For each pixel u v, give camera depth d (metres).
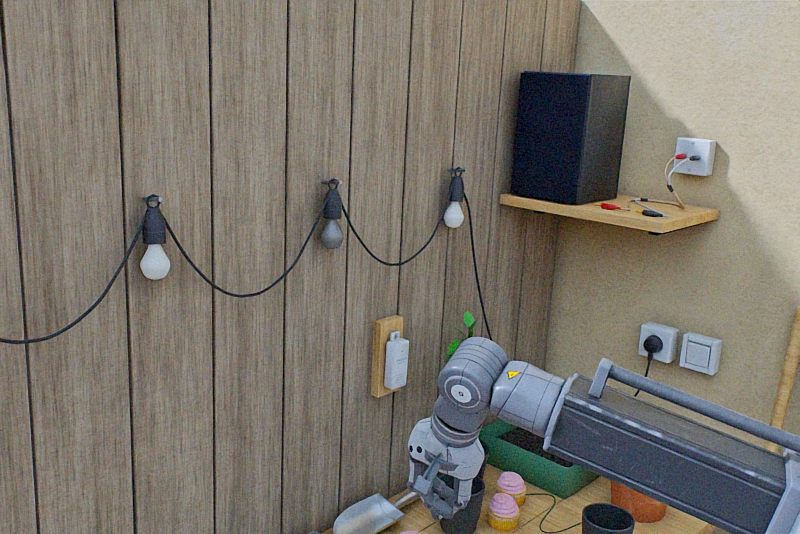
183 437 1.194
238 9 1.115
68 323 1.026
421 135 1.444
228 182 1.160
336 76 1.269
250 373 1.263
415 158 1.445
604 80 1.533
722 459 0.761
